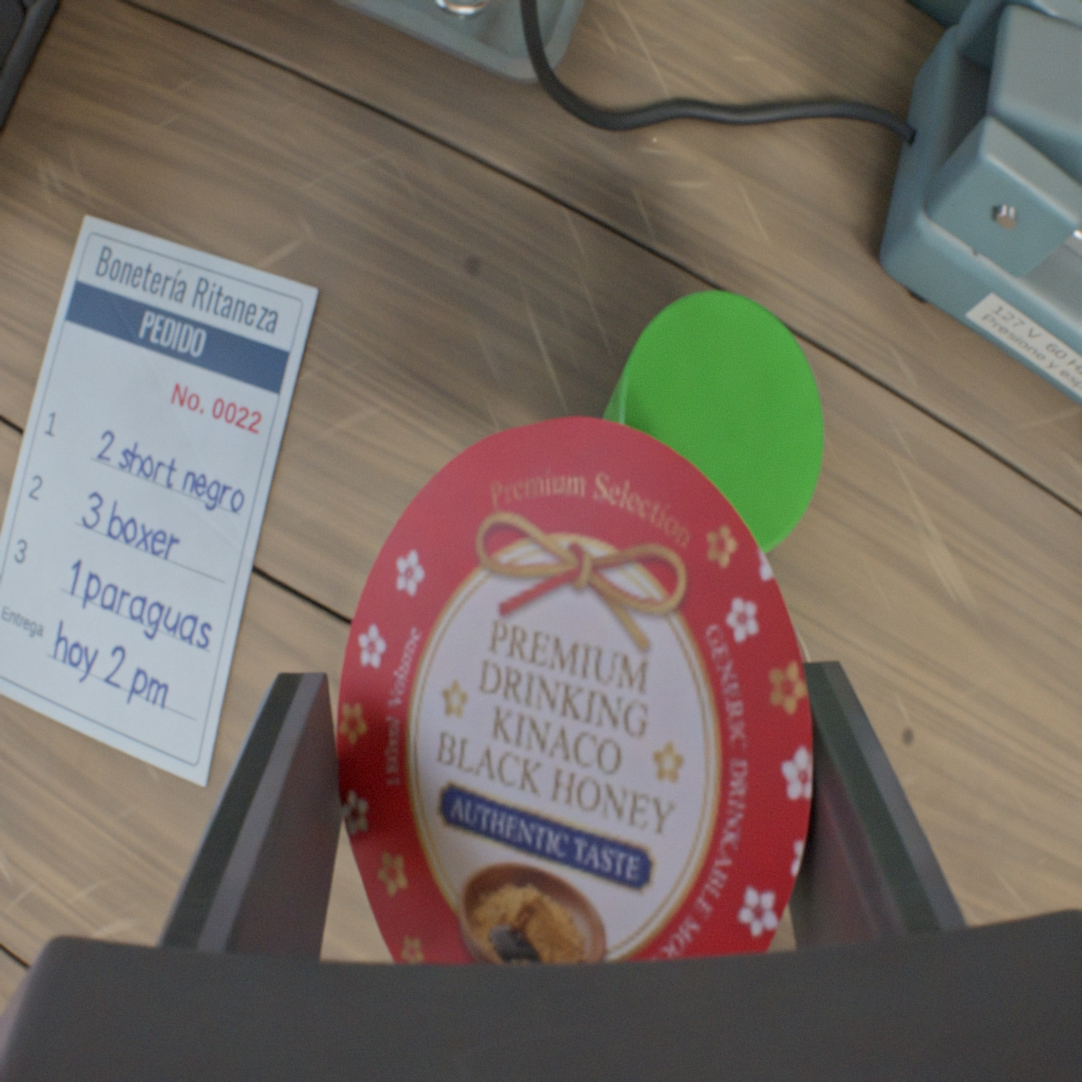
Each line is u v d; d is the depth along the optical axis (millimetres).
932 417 381
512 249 366
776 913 114
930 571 368
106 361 343
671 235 373
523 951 126
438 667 134
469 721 132
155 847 325
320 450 349
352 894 331
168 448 342
